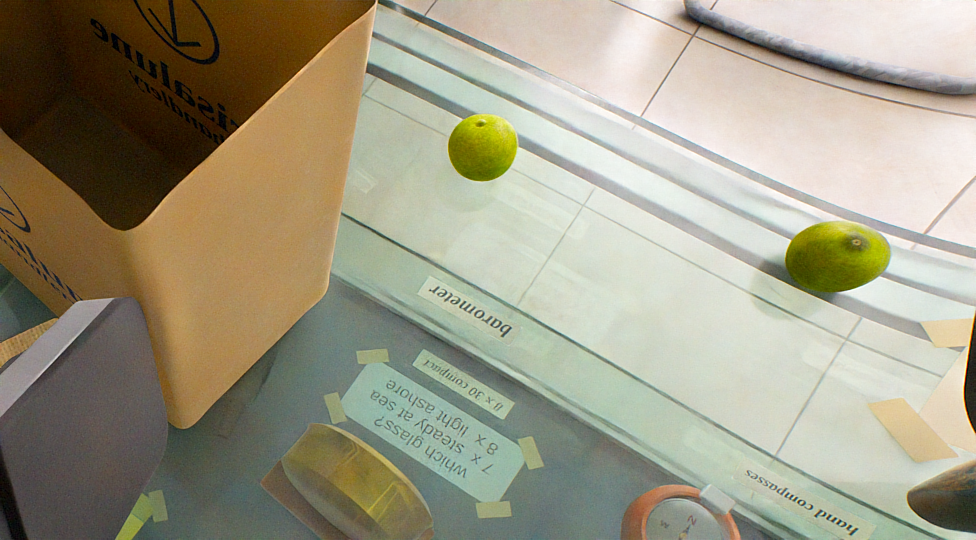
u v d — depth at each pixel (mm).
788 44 1588
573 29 1701
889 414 494
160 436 112
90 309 104
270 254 444
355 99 381
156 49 514
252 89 462
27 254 511
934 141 1503
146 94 574
